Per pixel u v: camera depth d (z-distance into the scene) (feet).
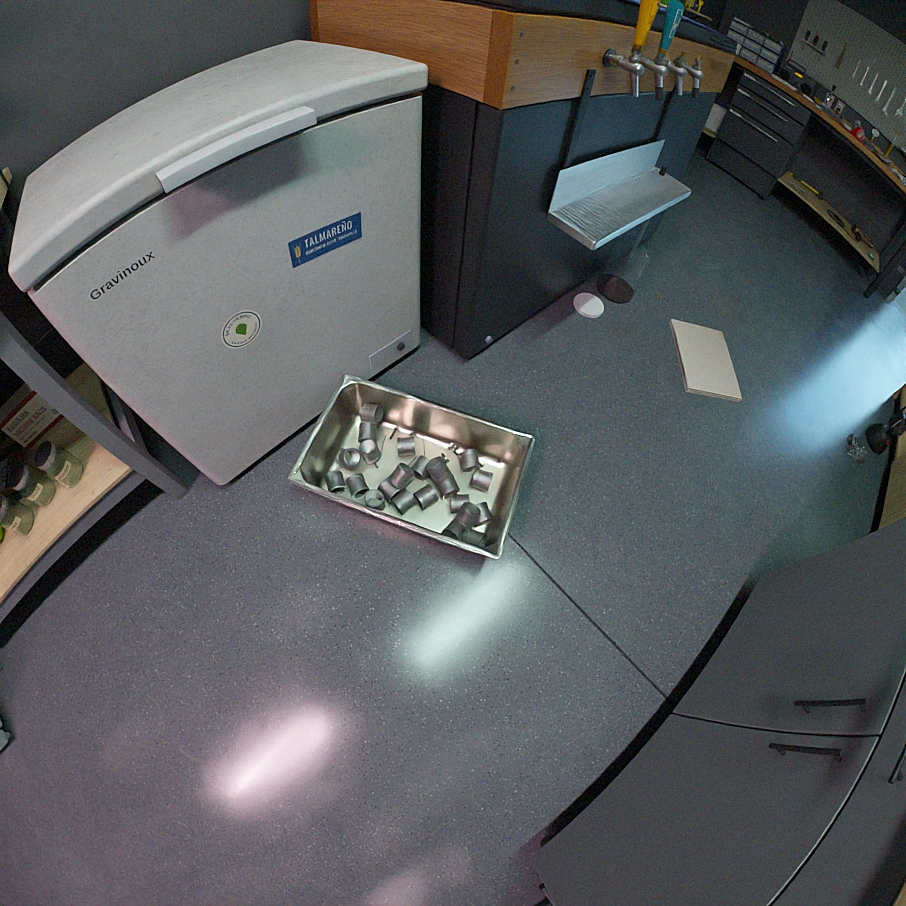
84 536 3.195
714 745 1.874
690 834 1.340
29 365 1.559
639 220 3.046
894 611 1.271
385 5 1.703
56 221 1.105
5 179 1.259
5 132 1.135
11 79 0.844
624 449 3.938
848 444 4.190
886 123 3.491
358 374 3.750
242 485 3.562
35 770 1.953
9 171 1.391
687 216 5.983
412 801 2.551
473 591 3.308
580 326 4.580
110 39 1.277
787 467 3.978
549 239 3.427
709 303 5.002
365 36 2.022
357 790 2.561
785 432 4.185
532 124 2.133
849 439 4.220
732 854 0.986
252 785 2.478
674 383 4.336
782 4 3.310
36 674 2.487
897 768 0.543
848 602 1.739
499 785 2.638
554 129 2.290
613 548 3.514
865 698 1.017
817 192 6.362
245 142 1.431
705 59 2.446
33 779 1.882
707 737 2.001
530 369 4.267
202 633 2.981
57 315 1.374
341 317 3.021
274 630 3.061
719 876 0.909
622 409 4.134
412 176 2.423
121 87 1.727
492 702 2.934
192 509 3.428
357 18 1.915
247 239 1.964
